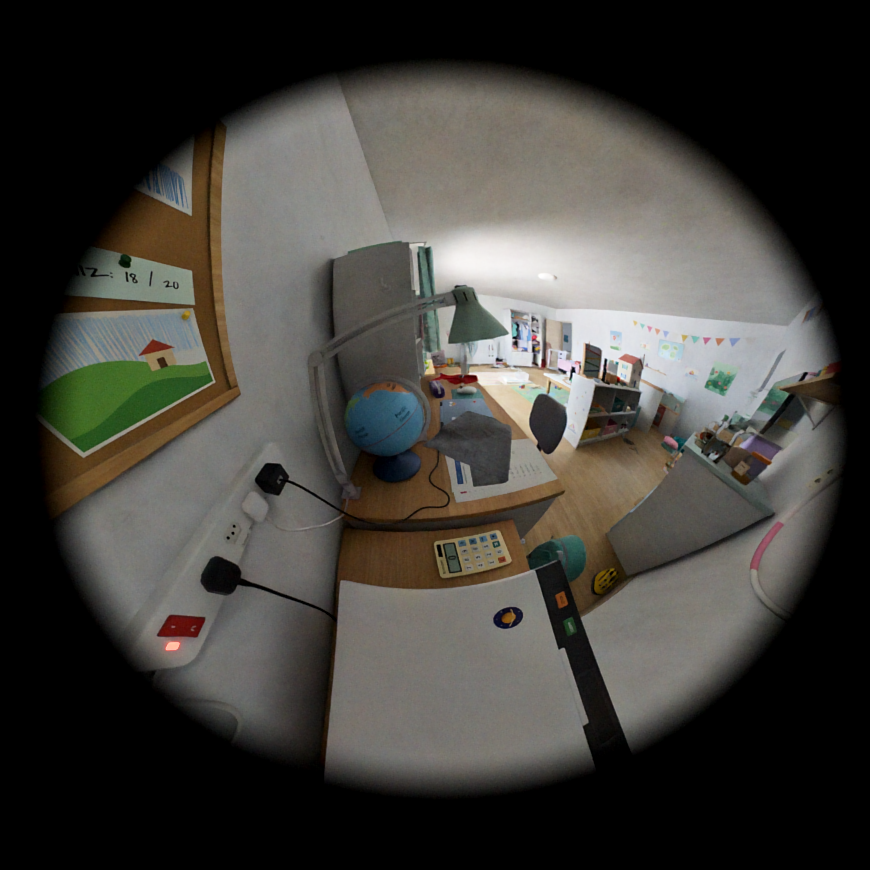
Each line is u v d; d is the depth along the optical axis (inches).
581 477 47.72
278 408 9.05
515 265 63.07
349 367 18.45
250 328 4.36
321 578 7.44
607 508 32.75
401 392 15.23
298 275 6.23
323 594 6.21
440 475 19.43
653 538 9.50
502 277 92.55
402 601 4.64
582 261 30.15
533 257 45.42
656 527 10.00
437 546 12.62
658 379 56.07
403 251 10.40
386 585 9.05
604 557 19.30
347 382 19.46
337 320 14.79
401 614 3.86
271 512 6.30
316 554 8.84
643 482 33.53
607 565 16.72
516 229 23.63
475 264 71.51
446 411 31.29
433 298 9.66
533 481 17.11
